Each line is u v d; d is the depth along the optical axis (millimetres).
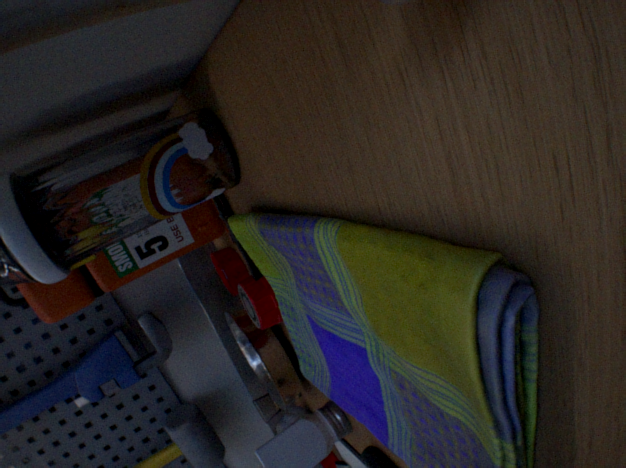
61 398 432
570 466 118
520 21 70
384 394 213
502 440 110
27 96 162
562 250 88
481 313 95
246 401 614
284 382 408
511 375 96
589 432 104
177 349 548
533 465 137
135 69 201
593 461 107
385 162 131
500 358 95
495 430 109
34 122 208
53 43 124
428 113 104
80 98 206
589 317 89
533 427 118
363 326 194
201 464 513
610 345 86
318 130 157
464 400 127
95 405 492
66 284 335
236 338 527
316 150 167
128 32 146
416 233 135
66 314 343
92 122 282
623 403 89
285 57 151
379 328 166
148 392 527
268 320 363
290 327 314
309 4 122
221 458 531
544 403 117
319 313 234
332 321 223
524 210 92
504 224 100
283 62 154
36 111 190
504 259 101
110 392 454
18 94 153
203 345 566
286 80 159
